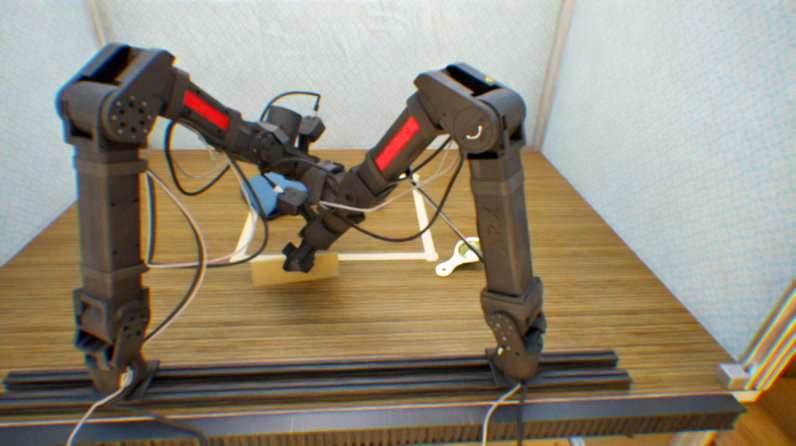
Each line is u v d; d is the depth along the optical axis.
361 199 0.660
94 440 0.560
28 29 0.927
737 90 0.689
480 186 0.521
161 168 1.241
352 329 0.733
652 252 0.893
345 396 0.613
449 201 1.122
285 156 0.783
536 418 0.604
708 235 0.749
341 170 0.749
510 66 1.299
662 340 0.731
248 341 0.704
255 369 0.633
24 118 0.913
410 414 0.604
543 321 0.613
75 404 0.581
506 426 0.608
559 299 0.812
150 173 0.524
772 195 0.633
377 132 1.379
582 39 1.158
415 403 0.616
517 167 0.521
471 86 0.550
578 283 0.853
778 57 0.621
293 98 1.305
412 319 0.757
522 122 0.511
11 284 0.805
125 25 1.171
